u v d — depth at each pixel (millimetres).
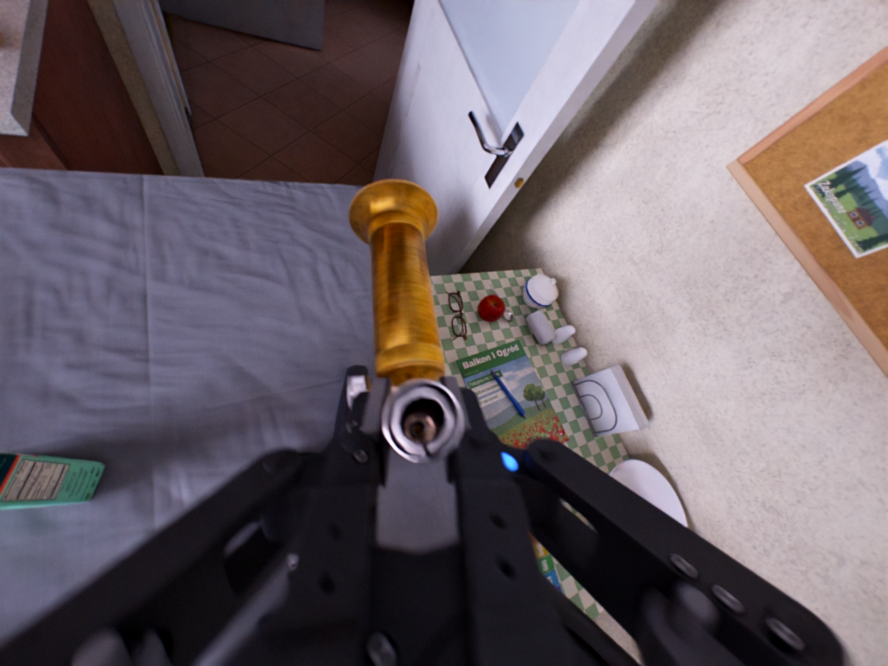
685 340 691
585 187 853
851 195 464
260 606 362
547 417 792
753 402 604
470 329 822
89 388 386
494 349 818
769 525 608
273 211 574
